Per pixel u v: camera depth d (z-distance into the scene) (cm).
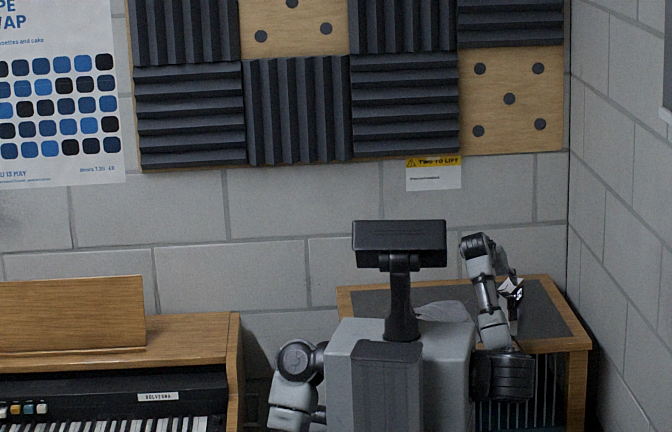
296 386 233.3
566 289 364.2
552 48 308.0
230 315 320.2
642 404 258.8
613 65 268.5
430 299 311.0
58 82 303.4
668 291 236.8
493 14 302.4
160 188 314.7
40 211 314.5
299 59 302.3
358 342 216.3
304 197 318.1
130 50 301.3
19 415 286.5
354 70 305.2
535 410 286.9
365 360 209.4
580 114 303.4
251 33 301.9
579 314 317.2
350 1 298.9
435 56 304.0
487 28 303.5
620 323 275.2
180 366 295.4
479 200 321.3
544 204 322.9
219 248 321.1
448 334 228.7
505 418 293.8
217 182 315.2
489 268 267.4
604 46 275.3
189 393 287.2
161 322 316.7
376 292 317.8
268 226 320.0
